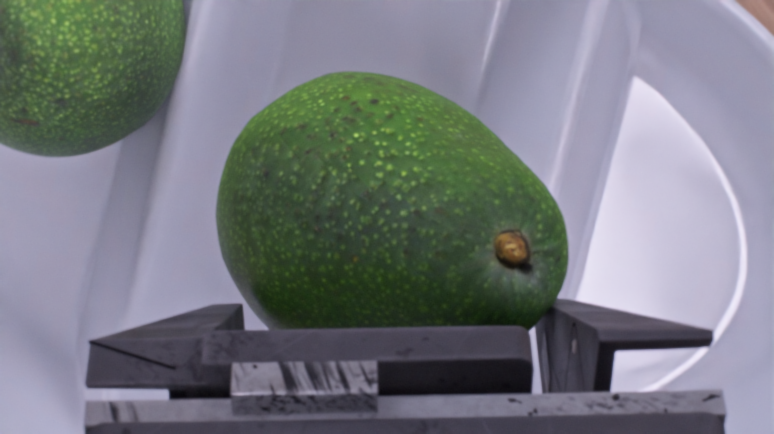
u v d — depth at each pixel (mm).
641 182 532
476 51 527
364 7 525
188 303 520
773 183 524
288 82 528
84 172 531
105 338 288
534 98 503
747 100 506
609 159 531
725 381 535
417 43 526
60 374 522
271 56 523
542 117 498
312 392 272
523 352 279
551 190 492
